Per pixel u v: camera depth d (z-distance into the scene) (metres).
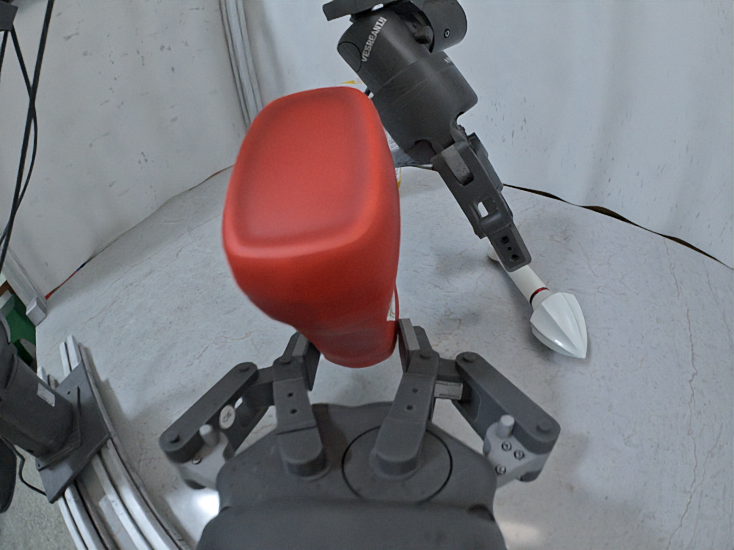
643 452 0.136
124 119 0.446
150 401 0.225
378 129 0.080
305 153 0.077
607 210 0.540
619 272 0.295
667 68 0.205
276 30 0.533
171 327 0.303
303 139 0.081
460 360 0.117
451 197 0.466
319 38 0.496
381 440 0.071
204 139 0.645
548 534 0.117
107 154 0.434
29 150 0.273
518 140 0.432
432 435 0.080
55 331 0.300
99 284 0.386
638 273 0.288
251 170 0.077
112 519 0.119
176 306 0.330
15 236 0.290
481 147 0.189
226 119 0.670
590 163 0.371
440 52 0.167
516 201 0.443
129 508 0.120
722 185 0.220
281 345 0.277
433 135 0.182
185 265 0.397
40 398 0.125
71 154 0.366
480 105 0.449
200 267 0.389
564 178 0.422
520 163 0.455
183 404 0.225
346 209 0.066
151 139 0.531
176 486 0.162
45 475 0.103
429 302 0.302
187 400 0.229
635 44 0.222
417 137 0.189
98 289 0.375
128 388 0.234
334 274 0.063
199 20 0.477
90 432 0.156
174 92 0.517
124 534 0.112
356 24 0.161
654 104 0.256
